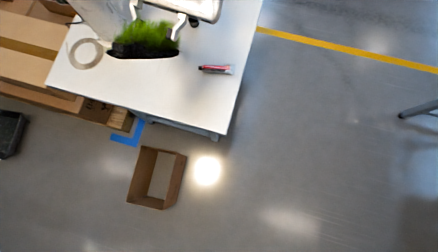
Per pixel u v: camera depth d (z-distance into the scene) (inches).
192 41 30.66
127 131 61.51
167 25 16.18
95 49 30.87
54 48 40.75
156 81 29.62
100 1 24.81
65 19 51.03
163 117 28.61
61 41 41.01
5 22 42.20
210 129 28.07
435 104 50.71
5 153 60.57
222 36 30.67
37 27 41.77
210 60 30.00
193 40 30.69
